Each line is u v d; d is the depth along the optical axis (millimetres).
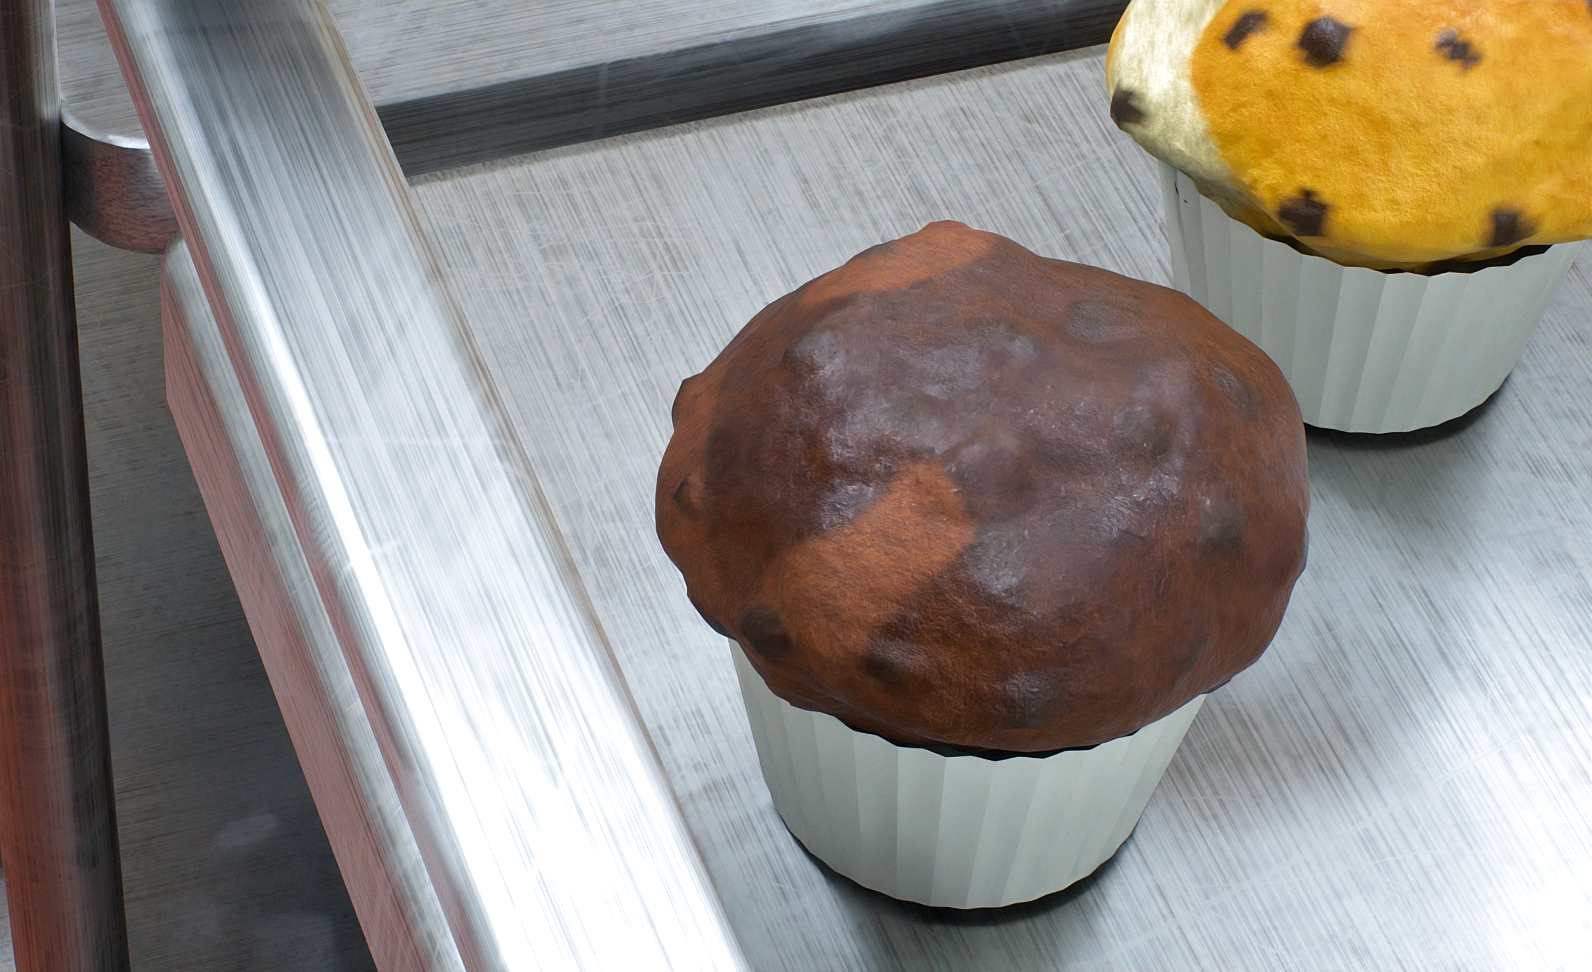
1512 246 564
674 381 593
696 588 503
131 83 453
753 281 608
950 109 635
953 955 527
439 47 780
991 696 482
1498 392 600
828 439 489
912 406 490
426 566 400
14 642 797
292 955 1055
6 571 784
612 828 379
